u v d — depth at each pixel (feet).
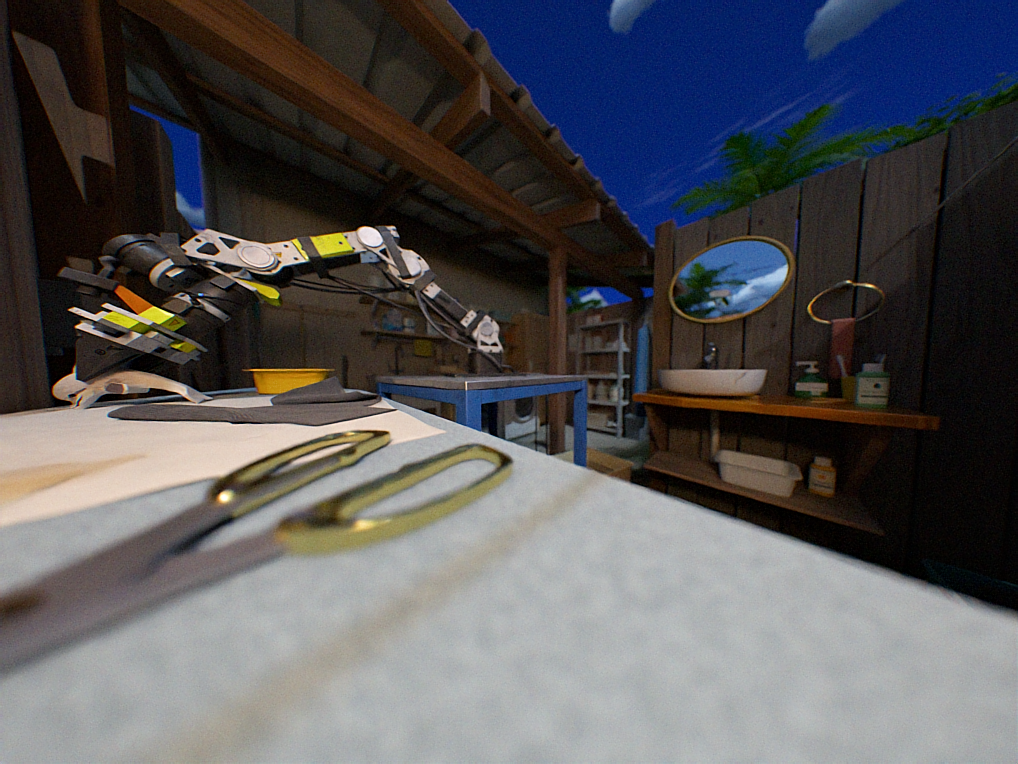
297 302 6.041
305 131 4.363
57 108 1.441
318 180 5.894
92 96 1.514
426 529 0.220
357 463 0.378
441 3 2.102
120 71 1.679
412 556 0.188
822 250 2.954
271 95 3.551
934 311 2.445
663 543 0.201
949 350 2.395
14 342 0.990
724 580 0.165
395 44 2.577
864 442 2.333
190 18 1.776
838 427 2.921
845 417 2.073
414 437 0.516
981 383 2.288
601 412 10.199
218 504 0.226
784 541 0.203
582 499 0.270
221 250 1.137
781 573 0.171
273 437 0.523
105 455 0.416
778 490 2.783
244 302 1.251
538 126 3.192
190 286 1.187
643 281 8.640
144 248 1.039
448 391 1.232
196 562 0.168
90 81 1.508
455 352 9.287
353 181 5.806
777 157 29.730
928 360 2.487
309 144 4.429
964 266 2.324
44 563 0.183
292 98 2.300
